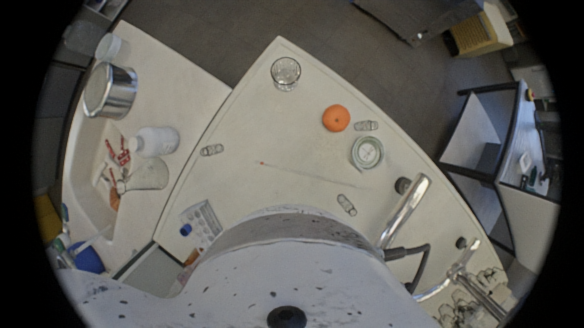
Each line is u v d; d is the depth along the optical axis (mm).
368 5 1157
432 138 1489
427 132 1480
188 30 1279
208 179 548
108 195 731
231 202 559
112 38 345
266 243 51
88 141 587
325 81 529
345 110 496
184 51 1305
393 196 580
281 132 542
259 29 1319
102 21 910
